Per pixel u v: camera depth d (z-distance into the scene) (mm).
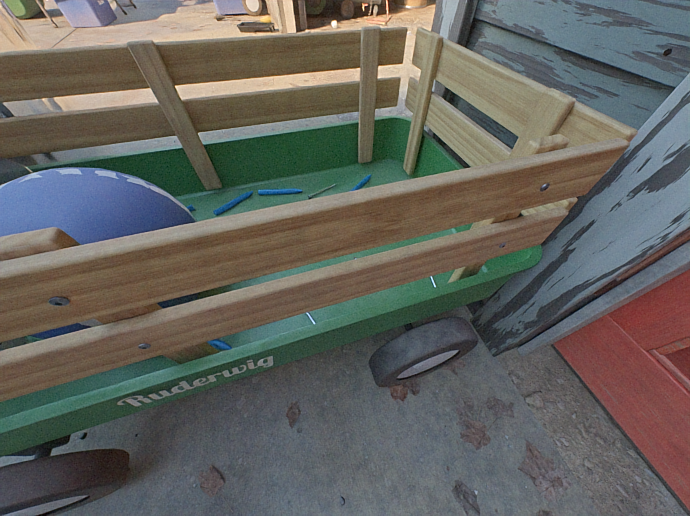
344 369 543
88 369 193
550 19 318
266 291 193
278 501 416
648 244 266
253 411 493
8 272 117
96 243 128
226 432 472
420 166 535
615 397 468
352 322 259
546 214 250
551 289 384
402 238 195
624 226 281
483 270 419
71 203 220
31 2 2445
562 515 411
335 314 368
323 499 419
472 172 170
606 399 485
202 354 257
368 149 558
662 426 411
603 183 289
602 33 276
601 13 274
